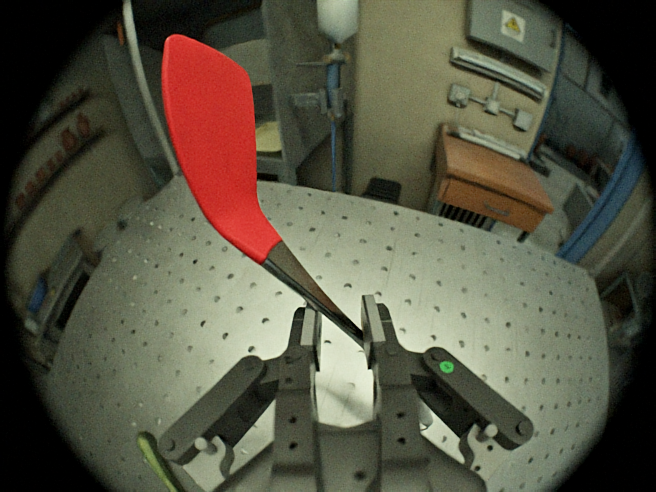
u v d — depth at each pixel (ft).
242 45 2.138
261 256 0.304
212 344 0.968
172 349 0.929
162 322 1.022
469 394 0.185
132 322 1.000
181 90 0.171
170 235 1.457
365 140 3.742
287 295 1.145
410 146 3.503
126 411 0.639
